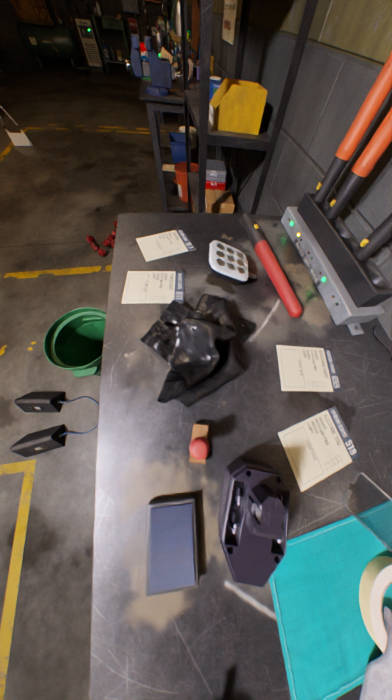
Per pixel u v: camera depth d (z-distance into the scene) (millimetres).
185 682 168
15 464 893
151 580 190
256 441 281
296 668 180
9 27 3776
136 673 167
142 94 998
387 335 405
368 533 242
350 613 204
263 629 192
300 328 381
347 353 370
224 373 281
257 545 189
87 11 3799
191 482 248
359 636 195
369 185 396
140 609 188
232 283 410
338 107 432
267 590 207
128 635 178
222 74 1187
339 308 378
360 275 341
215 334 264
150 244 433
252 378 323
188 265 418
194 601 196
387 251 385
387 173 356
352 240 380
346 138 329
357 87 379
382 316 416
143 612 187
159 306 362
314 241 442
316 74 476
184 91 944
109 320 337
